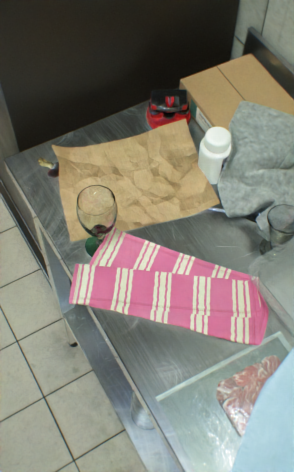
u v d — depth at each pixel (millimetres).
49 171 1079
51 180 1101
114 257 1007
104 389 1487
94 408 1712
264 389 847
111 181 1100
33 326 1851
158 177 1106
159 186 1094
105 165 1121
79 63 1122
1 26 980
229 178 1065
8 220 2071
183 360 909
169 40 1202
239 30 1290
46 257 1368
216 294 965
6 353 1802
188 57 1269
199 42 1253
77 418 1697
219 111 1131
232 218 1057
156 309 949
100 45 1116
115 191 1087
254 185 1073
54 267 1403
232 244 1026
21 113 1139
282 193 1050
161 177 1106
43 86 1118
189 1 1153
